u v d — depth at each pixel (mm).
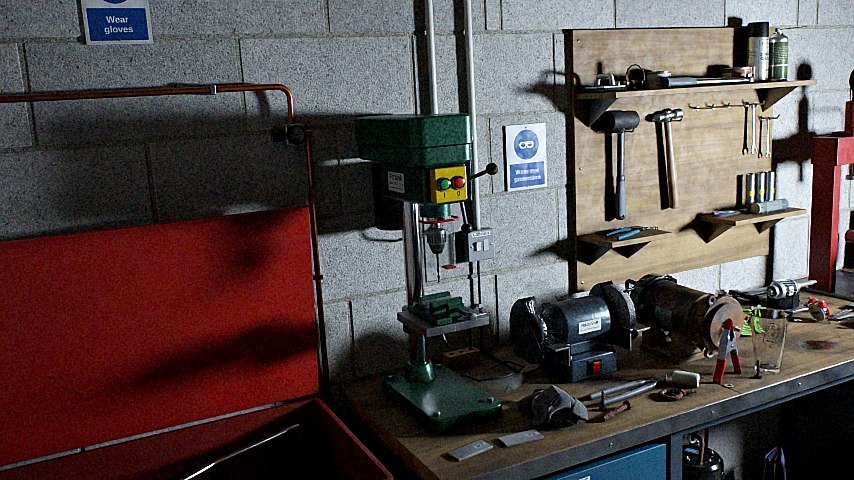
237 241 1715
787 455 2800
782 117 2597
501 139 2103
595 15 2185
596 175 2245
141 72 1662
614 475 1674
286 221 1756
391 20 1906
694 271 2513
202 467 1617
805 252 2752
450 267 1664
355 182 1924
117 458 1694
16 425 1595
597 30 2171
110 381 1662
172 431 1746
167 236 1641
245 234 1719
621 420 1672
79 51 1601
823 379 1905
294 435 1849
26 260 1525
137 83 1661
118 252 1602
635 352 2088
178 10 1676
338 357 1974
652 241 2383
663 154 2352
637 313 2114
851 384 2570
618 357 2058
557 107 2170
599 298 1965
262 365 1819
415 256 1824
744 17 2449
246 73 1764
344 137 1894
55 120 1598
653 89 2147
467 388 1812
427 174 1615
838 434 3002
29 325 1558
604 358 1929
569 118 2195
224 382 1785
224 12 1721
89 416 1660
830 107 2701
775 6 2506
